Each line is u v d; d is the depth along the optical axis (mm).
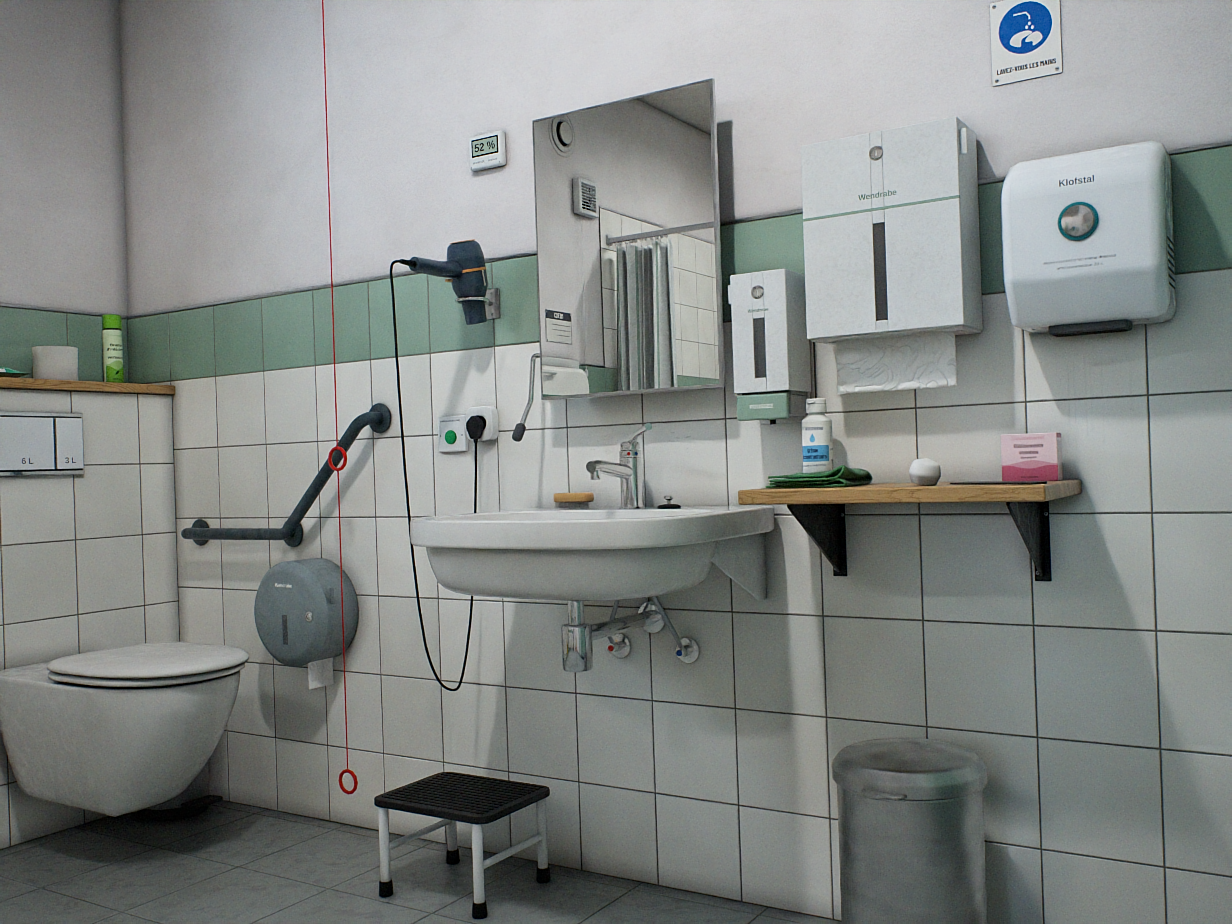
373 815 2885
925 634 2121
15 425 2865
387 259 2841
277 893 2469
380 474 2854
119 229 3388
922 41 2115
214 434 3190
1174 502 1894
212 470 3197
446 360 2733
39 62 3191
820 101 2224
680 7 2387
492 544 2004
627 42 2458
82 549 3035
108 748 2547
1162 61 1901
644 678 2450
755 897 2317
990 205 2047
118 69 3401
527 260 2600
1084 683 1974
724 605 2344
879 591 2168
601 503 2502
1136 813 1932
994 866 2060
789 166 2261
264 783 3101
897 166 2004
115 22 3397
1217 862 1868
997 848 2057
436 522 2086
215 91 3178
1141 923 1931
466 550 2067
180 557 3278
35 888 2549
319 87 2959
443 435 2726
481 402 2678
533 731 2611
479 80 2676
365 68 2871
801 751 2258
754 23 2297
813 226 2089
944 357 2027
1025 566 2023
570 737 2556
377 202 2856
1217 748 1865
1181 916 1898
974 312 2009
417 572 2793
